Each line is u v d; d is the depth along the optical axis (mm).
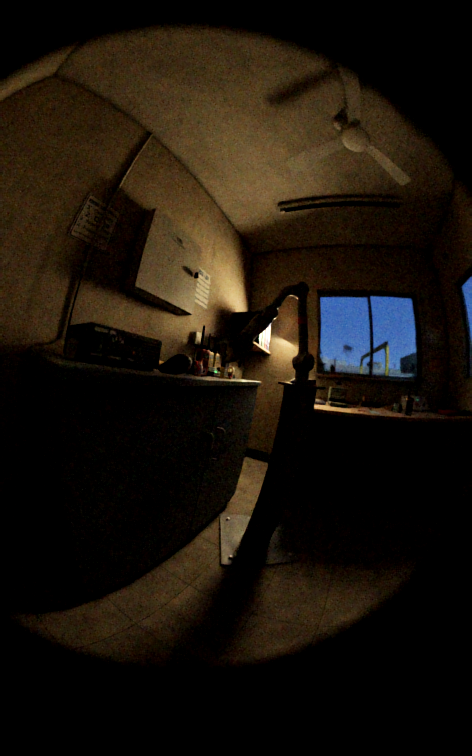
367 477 1006
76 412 295
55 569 287
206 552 586
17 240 443
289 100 338
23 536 368
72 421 288
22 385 516
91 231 671
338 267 1535
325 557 395
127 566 345
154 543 451
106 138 579
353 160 550
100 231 704
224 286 1633
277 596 253
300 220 1416
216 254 1505
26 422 518
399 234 889
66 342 545
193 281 1107
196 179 1232
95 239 683
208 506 747
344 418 1306
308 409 670
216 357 1020
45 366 331
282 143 700
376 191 669
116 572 306
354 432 1210
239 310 1918
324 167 750
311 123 444
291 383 693
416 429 742
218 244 1530
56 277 593
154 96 465
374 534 375
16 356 499
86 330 447
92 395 321
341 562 311
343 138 350
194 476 616
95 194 645
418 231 671
